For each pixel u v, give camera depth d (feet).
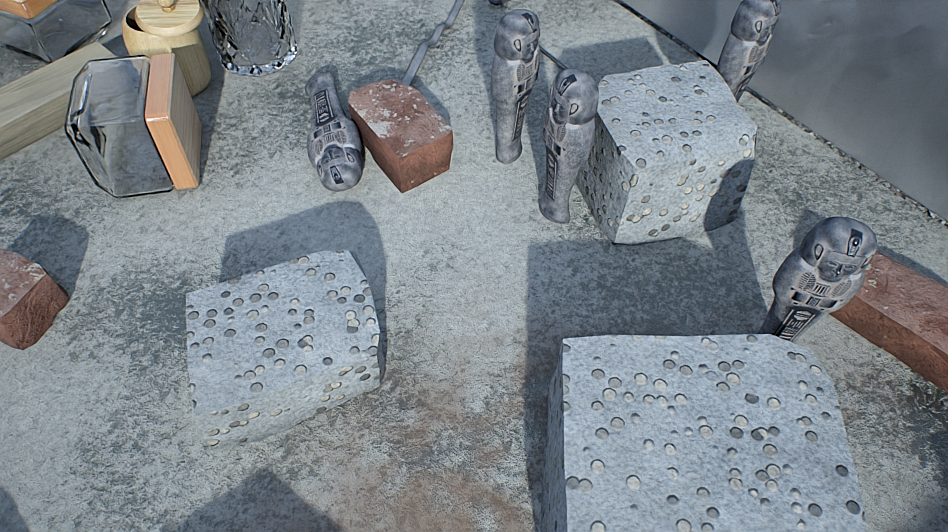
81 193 3.081
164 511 2.277
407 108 3.141
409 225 3.005
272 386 2.231
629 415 2.061
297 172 3.177
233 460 2.381
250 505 2.293
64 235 2.941
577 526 1.874
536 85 3.564
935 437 2.474
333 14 3.892
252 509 2.285
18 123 3.154
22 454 2.381
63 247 2.903
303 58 3.660
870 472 2.394
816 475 1.958
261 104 3.443
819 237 2.125
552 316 2.745
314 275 2.484
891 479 2.381
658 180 2.720
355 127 3.157
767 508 1.902
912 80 2.880
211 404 2.190
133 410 2.482
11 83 3.269
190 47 3.281
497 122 3.078
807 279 2.221
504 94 2.871
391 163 3.033
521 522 2.275
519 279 2.847
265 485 2.332
